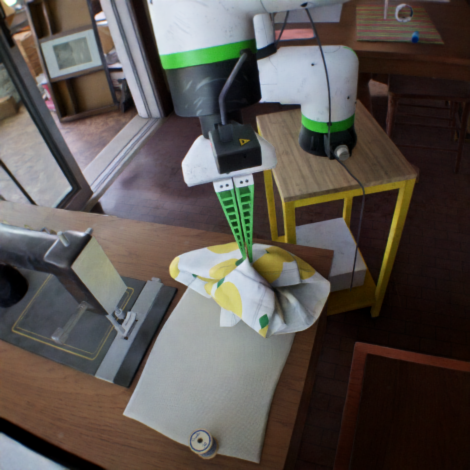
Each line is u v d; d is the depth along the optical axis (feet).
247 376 1.650
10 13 10.155
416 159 6.490
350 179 2.782
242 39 1.101
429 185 5.994
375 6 5.220
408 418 1.896
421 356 2.543
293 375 1.633
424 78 5.564
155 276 2.099
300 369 1.649
